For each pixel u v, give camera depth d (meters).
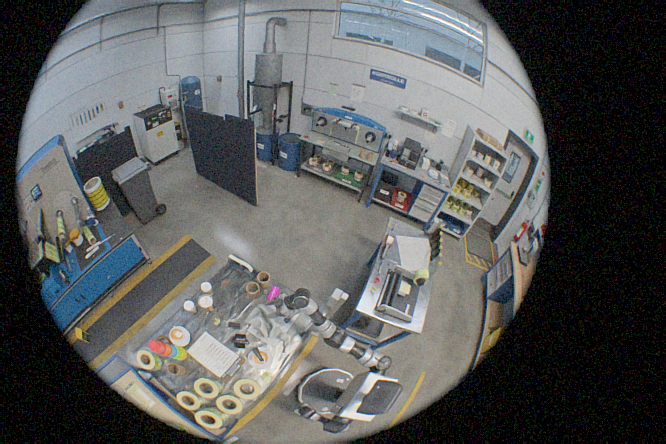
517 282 0.870
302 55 3.210
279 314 0.796
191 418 0.526
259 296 1.289
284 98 3.890
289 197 3.414
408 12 1.879
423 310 1.120
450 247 2.543
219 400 0.589
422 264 1.468
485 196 2.133
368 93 2.963
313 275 2.311
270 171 3.976
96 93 2.528
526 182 1.580
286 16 2.901
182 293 1.966
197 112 2.854
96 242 1.586
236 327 1.039
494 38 1.018
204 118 2.854
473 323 1.360
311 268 2.389
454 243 2.600
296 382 1.278
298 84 3.569
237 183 3.167
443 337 1.397
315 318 0.784
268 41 2.947
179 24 3.321
